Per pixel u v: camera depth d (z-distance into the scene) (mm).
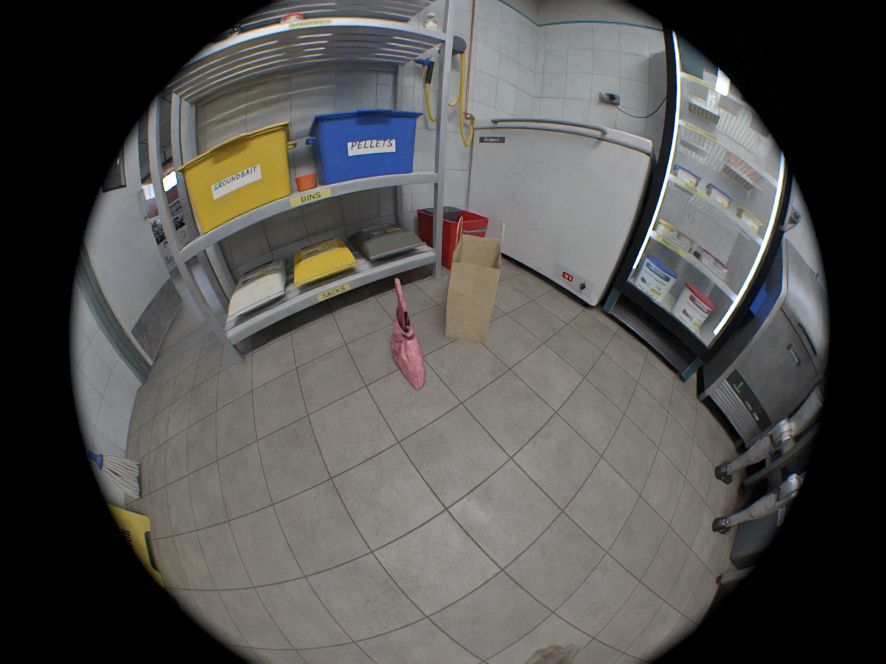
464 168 1091
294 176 607
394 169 606
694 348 505
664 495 313
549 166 713
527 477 429
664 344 666
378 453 459
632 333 840
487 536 331
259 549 202
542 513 361
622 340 796
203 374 513
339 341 708
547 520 347
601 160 517
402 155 581
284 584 159
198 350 592
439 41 236
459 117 813
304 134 496
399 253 875
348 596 191
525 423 534
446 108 473
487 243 734
